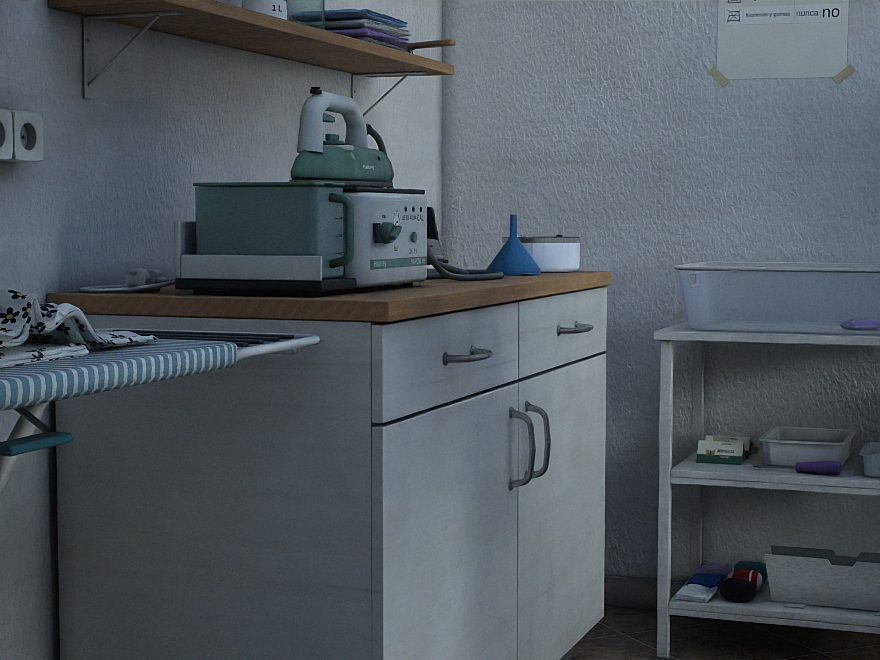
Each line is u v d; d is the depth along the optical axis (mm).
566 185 3808
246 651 2252
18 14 2249
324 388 2179
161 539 2289
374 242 2353
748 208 3658
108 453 2310
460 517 2467
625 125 3746
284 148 3076
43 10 2306
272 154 3028
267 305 2199
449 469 2412
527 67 3822
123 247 2530
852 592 3284
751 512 3706
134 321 2279
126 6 2296
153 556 2296
